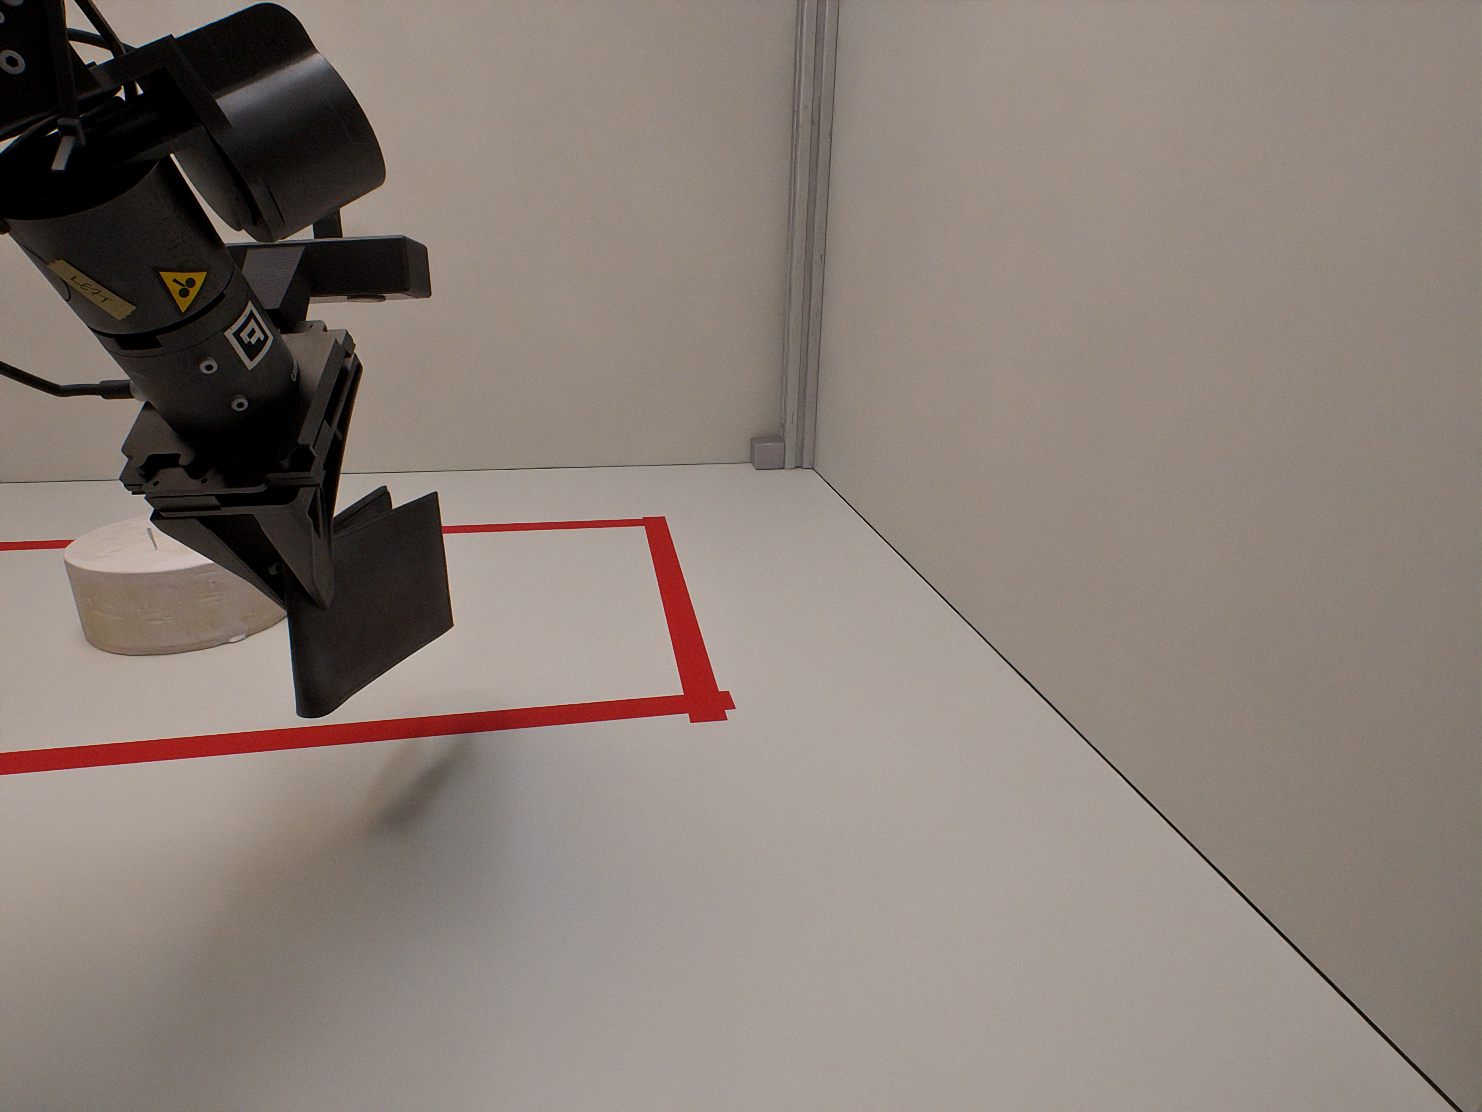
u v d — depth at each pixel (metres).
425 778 0.517
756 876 0.446
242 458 0.355
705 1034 0.359
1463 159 0.317
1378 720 0.362
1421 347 0.336
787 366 1.138
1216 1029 0.367
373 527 0.464
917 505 0.834
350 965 0.387
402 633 0.496
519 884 0.437
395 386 1.085
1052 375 0.592
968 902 0.432
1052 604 0.605
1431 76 0.328
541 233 1.054
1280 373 0.403
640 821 0.484
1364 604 0.366
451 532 0.915
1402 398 0.345
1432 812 0.340
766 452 1.166
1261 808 0.426
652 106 1.028
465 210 1.030
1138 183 0.495
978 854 0.465
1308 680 0.395
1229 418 0.435
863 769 0.535
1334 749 0.383
